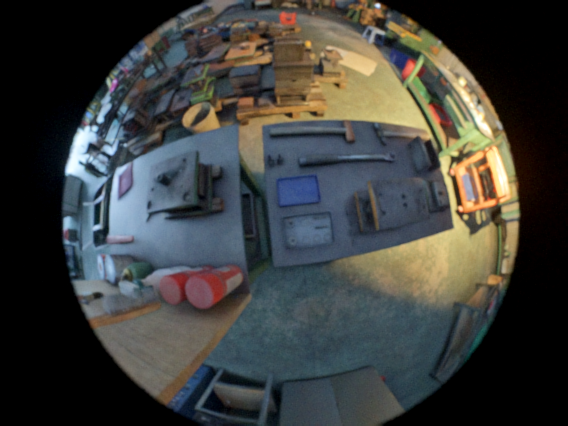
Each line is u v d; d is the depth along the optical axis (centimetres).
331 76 139.8
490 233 127.0
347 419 40.3
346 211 54.1
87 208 140.5
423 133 56.7
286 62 88.1
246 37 152.9
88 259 126.0
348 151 57.2
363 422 31.0
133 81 105.6
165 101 119.2
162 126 136.6
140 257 46.2
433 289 122.2
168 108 122.6
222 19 238.5
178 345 14.7
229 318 27.3
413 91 144.1
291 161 56.7
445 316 114.9
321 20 207.0
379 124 55.9
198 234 47.5
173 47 211.2
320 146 57.5
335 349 117.1
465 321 92.8
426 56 78.1
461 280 120.8
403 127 59.4
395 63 166.6
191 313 27.8
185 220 48.1
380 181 41.9
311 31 187.2
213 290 26.7
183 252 46.7
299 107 135.6
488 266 118.8
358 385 82.0
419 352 108.9
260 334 120.5
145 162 51.9
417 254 128.5
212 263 46.2
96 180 147.6
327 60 129.1
